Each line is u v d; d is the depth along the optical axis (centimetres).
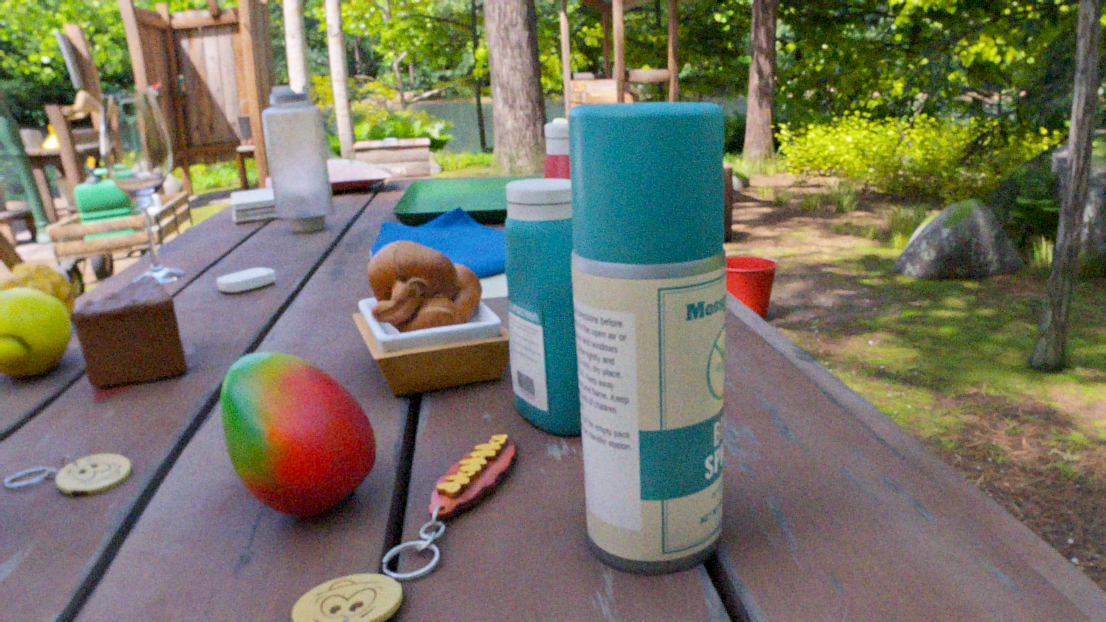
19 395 56.3
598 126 28.1
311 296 81.6
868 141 817.8
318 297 81.1
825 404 53.1
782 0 1145.7
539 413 48.7
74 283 364.7
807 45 1016.9
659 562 34.6
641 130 27.7
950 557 36.0
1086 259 403.2
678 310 30.3
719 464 35.1
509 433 49.2
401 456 46.9
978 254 385.9
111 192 353.6
